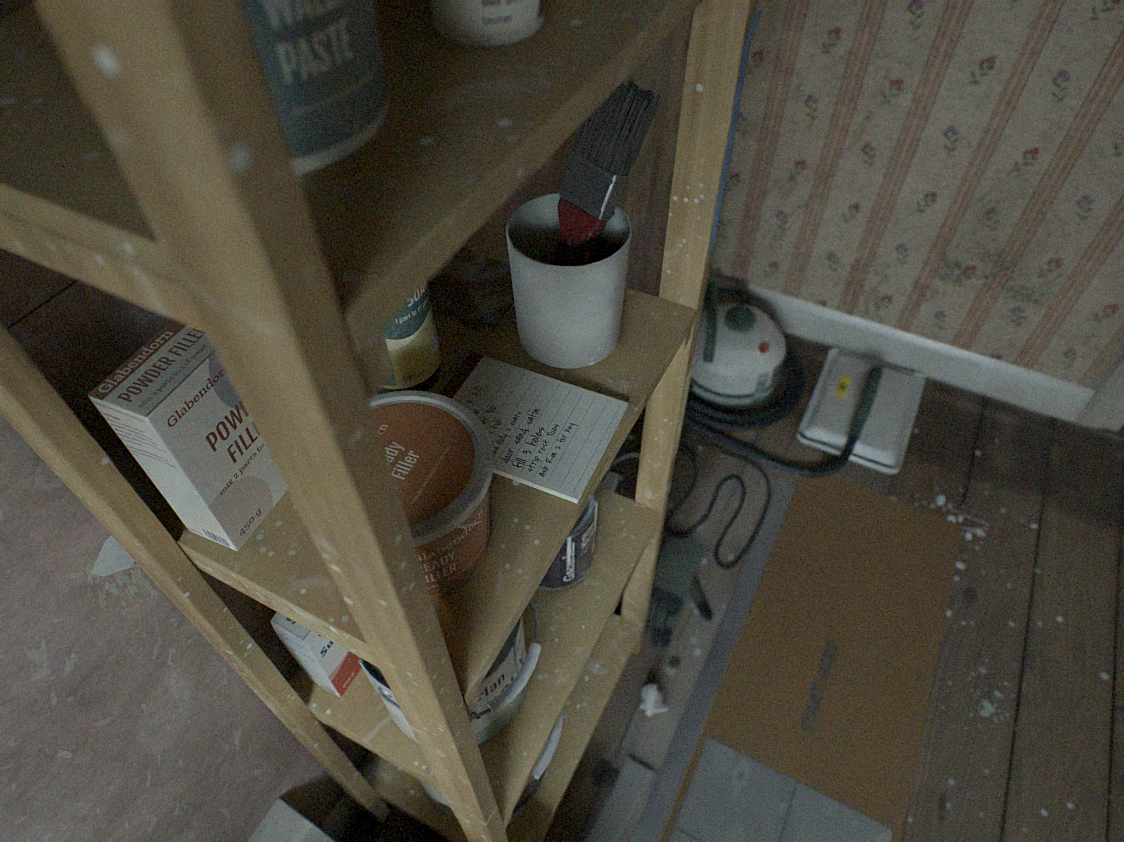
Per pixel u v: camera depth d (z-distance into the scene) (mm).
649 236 1503
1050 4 1183
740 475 1595
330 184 265
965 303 1604
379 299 232
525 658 782
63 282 442
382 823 1156
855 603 1386
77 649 550
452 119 294
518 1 323
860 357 1786
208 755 750
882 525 1495
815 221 1634
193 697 695
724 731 1239
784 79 1454
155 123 163
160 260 250
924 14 1271
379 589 323
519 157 281
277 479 551
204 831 793
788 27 1386
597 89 323
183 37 143
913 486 1560
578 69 321
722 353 1605
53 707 549
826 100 1445
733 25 507
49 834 591
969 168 1410
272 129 171
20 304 424
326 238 244
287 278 192
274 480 548
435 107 300
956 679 1297
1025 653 1327
